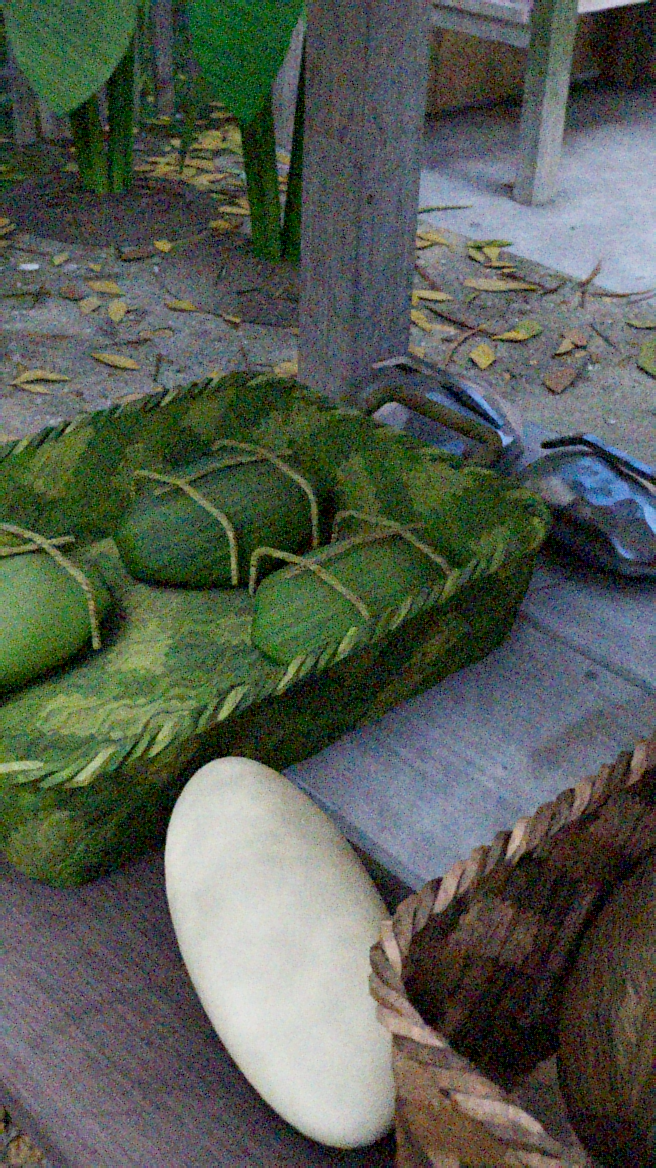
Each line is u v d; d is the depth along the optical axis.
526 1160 0.388
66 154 2.589
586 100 3.029
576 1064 0.485
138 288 2.056
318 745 0.711
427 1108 0.432
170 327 1.942
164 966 0.596
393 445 0.843
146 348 1.881
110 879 0.637
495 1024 0.512
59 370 1.815
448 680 0.770
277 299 1.994
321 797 0.688
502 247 2.249
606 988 0.492
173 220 2.270
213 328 1.943
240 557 0.813
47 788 0.578
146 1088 0.545
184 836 0.583
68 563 0.746
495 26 2.358
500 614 0.766
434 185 2.504
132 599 0.815
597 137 2.793
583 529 0.847
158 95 2.718
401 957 0.439
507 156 2.666
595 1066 0.477
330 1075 0.494
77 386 1.777
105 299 2.018
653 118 2.925
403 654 0.717
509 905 0.489
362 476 0.869
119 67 2.189
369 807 0.682
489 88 2.952
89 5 2.051
